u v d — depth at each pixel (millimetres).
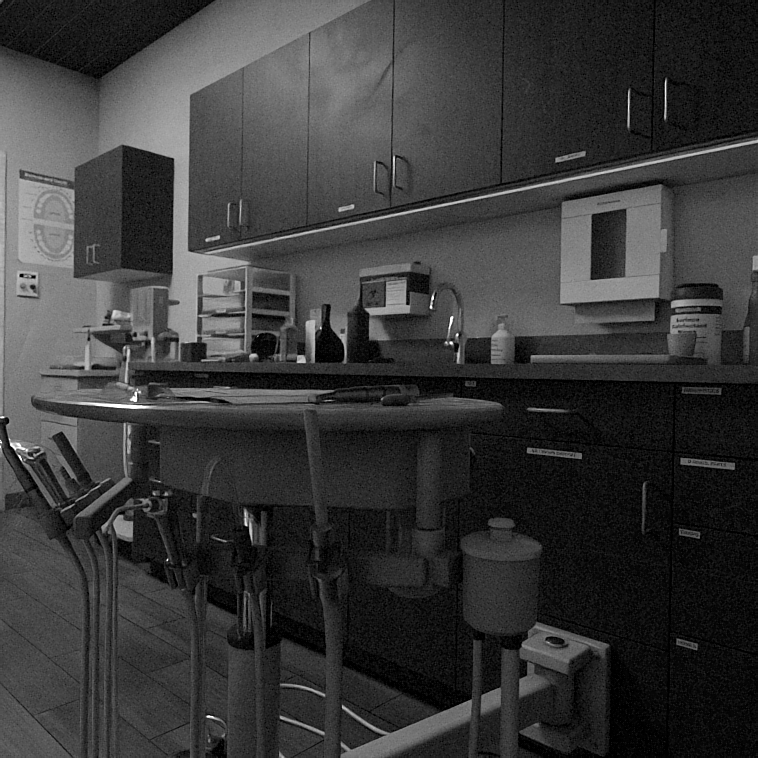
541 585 1432
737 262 1681
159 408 620
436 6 1941
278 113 2457
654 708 1265
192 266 3486
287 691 1769
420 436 672
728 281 1695
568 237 1887
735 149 1483
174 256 3614
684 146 1473
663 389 1255
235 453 777
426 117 1966
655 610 1264
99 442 3433
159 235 3563
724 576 1181
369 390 793
